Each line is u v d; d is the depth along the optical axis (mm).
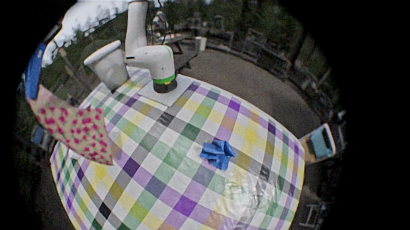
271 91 1678
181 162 378
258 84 1765
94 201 310
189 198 321
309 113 1381
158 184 348
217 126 431
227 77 1835
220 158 363
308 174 783
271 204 258
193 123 444
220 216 280
